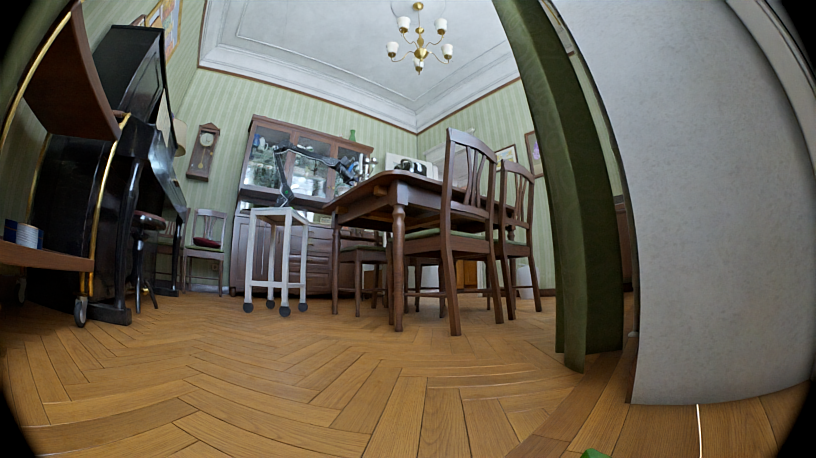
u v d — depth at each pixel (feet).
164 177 3.197
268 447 0.794
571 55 8.536
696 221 0.789
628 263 5.088
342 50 10.529
